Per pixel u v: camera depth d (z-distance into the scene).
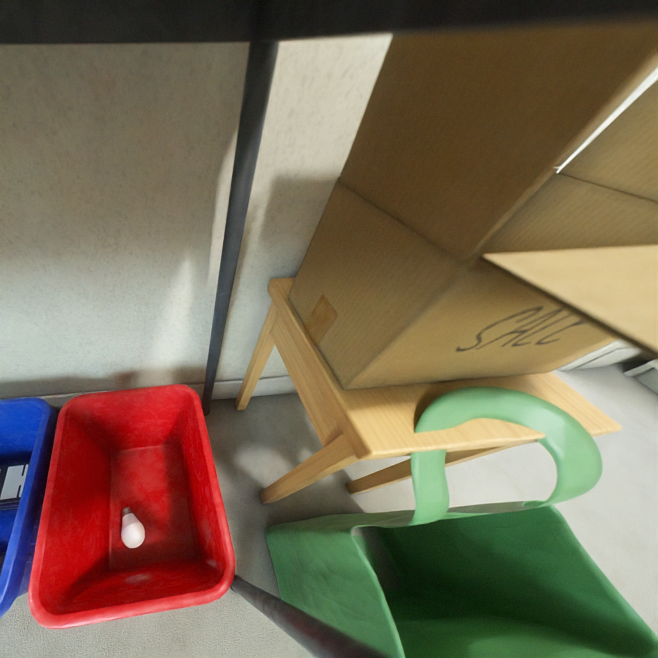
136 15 0.191
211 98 0.269
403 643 0.303
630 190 0.245
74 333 0.530
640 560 0.554
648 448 0.708
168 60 0.245
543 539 0.321
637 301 0.127
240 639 0.484
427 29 0.086
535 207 0.306
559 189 0.287
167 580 0.406
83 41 0.198
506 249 0.334
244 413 0.784
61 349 0.566
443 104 0.167
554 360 0.283
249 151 0.261
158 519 0.605
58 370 0.627
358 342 0.265
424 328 0.213
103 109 0.268
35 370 0.618
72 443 0.498
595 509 0.616
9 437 0.606
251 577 0.540
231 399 0.815
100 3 0.185
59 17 0.188
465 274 0.170
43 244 0.376
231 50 0.244
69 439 0.489
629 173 0.245
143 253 0.402
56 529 0.395
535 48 0.125
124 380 0.690
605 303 0.126
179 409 0.587
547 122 0.125
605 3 0.053
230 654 0.472
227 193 0.344
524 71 0.130
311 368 0.340
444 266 0.180
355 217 0.254
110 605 0.325
